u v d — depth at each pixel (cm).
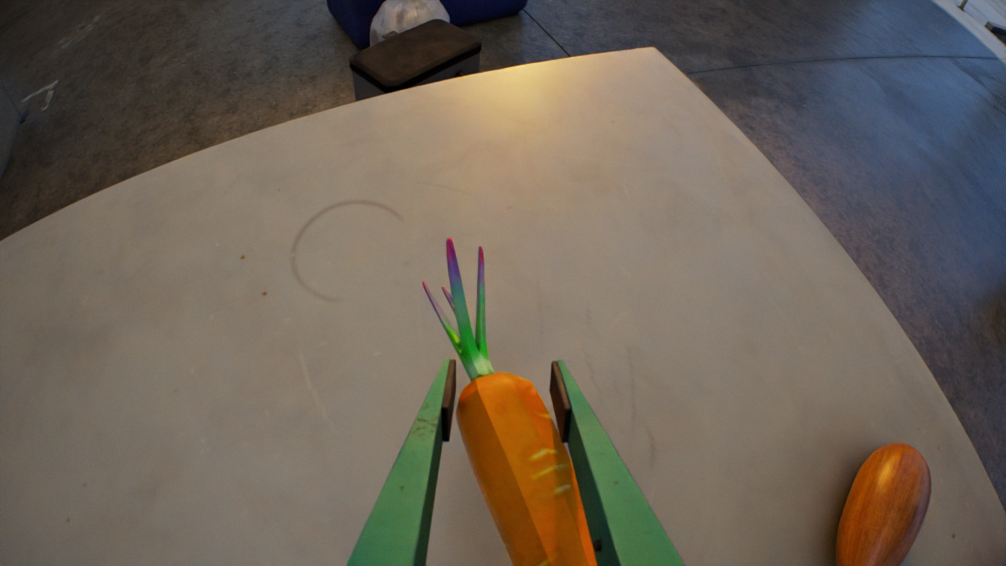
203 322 22.1
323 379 21.3
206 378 20.6
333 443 19.8
